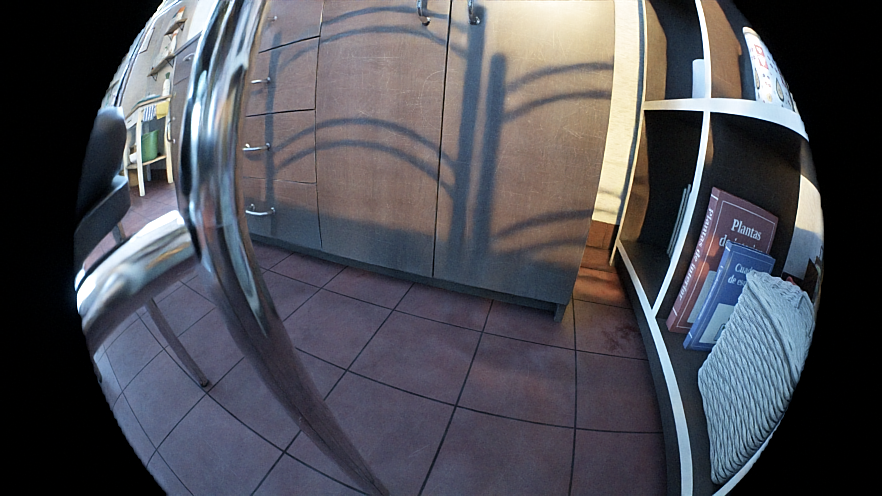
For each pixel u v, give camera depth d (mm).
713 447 220
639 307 682
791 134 132
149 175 1857
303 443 355
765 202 351
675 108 498
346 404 439
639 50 752
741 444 152
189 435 284
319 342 560
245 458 297
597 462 347
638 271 704
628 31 735
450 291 766
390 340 591
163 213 1118
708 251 404
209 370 427
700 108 381
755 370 204
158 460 185
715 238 391
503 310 707
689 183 699
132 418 216
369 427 405
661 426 385
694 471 204
